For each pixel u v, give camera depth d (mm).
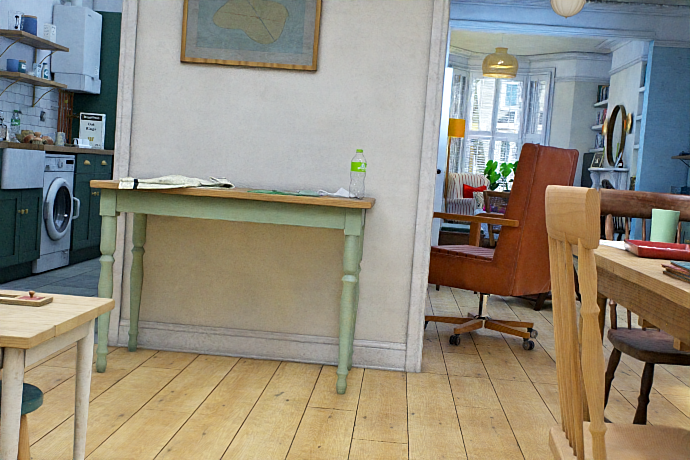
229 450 2772
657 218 2497
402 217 4025
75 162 6742
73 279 6145
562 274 1456
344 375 3553
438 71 3956
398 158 4009
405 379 3902
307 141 4031
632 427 1689
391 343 4059
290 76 4018
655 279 1556
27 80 6810
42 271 6297
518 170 4632
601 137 12447
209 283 4104
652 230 2515
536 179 4640
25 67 6717
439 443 3007
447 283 4919
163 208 3551
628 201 2890
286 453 2784
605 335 5469
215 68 4038
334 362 4071
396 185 4017
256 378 3717
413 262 4015
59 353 3909
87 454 2644
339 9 3984
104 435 2831
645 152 9401
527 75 13617
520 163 4625
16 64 6538
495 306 6364
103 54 7985
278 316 4093
